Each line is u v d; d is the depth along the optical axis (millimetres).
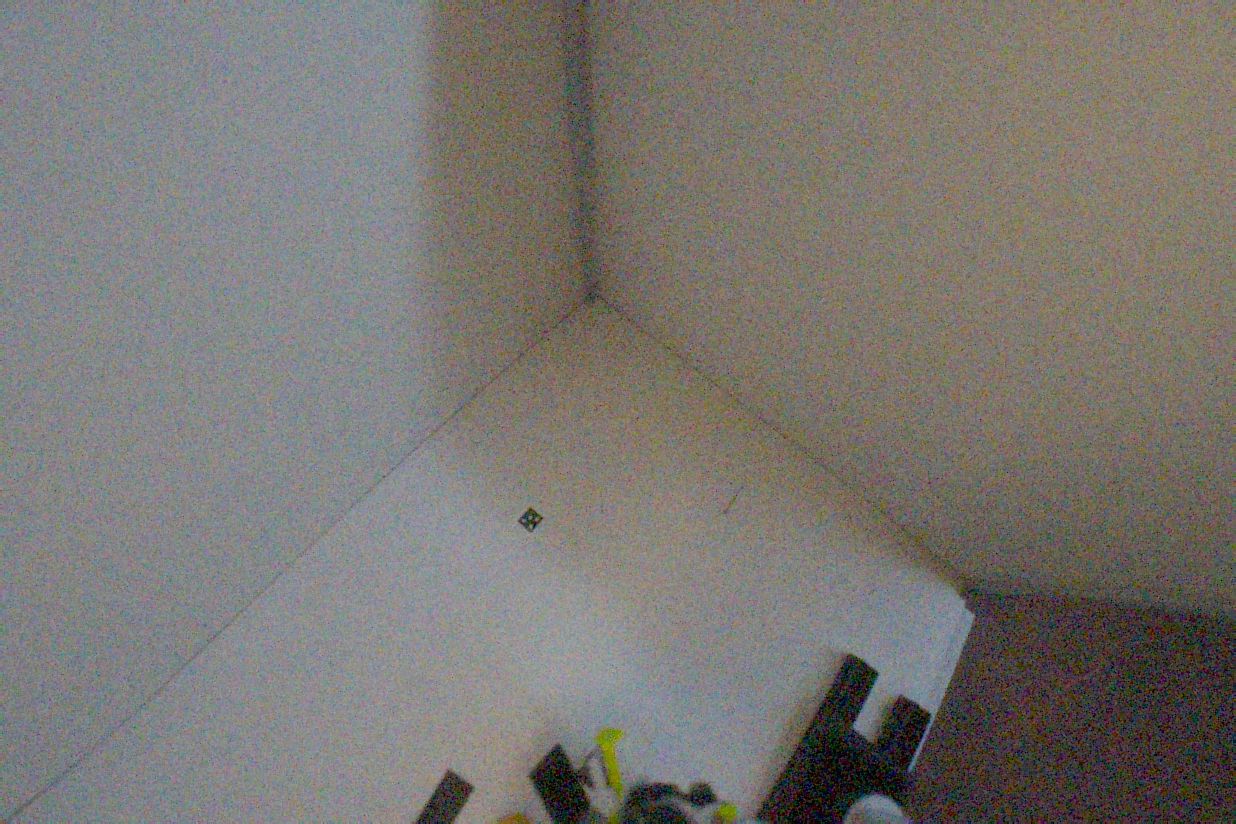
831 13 247
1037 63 192
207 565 436
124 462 292
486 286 570
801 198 376
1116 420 298
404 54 288
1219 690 1331
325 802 450
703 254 538
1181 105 164
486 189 454
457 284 519
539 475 686
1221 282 195
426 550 615
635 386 779
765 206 413
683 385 789
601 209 621
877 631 613
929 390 434
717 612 612
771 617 614
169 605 416
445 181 402
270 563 539
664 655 579
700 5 299
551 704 537
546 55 392
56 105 165
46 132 167
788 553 661
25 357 207
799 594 632
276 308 338
